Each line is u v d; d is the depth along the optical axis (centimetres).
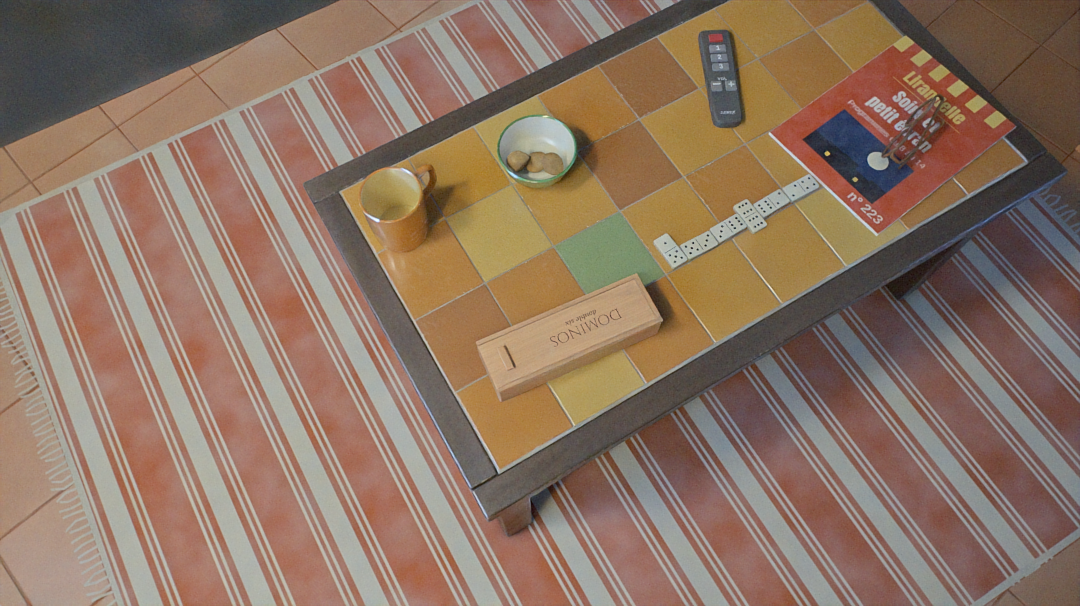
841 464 139.8
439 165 114.2
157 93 172.6
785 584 132.2
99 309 152.6
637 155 114.6
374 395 145.4
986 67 173.4
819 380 145.8
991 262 154.8
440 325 104.6
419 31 178.5
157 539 135.9
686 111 117.4
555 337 99.0
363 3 182.0
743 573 132.9
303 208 160.8
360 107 170.3
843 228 109.6
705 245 107.9
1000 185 112.0
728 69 118.0
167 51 176.7
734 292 106.1
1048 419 142.6
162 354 148.9
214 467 140.6
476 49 176.1
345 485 139.1
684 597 131.5
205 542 135.6
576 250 108.7
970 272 154.0
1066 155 164.5
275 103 171.1
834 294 105.8
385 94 171.6
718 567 133.3
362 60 175.4
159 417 144.2
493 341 98.8
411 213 100.4
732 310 105.0
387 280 107.2
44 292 154.1
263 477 139.8
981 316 150.4
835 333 149.3
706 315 104.8
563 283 106.8
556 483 138.9
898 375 146.0
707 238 108.3
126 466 140.8
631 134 116.0
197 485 139.4
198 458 141.2
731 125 115.4
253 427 143.3
